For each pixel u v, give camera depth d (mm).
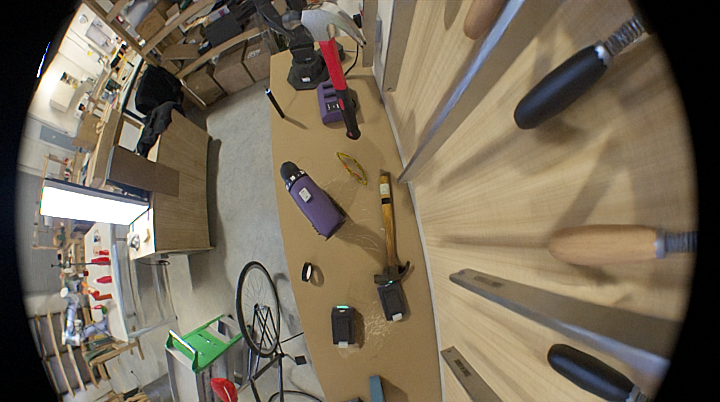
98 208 410
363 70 658
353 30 183
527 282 149
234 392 447
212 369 751
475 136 207
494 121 164
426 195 429
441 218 371
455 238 323
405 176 216
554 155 98
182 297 1394
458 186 281
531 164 128
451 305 373
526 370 131
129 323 1294
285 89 651
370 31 200
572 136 75
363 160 609
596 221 64
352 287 562
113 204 495
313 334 543
